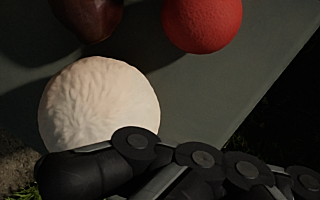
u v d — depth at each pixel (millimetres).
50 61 379
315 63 1060
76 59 376
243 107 368
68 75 301
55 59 378
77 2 303
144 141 117
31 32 375
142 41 365
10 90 391
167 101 375
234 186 110
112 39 368
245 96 365
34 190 1208
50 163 104
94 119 285
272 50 353
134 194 100
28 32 376
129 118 293
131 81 305
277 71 358
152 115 311
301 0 341
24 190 1201
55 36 373
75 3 304
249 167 117
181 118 377
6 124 400
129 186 115
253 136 1106
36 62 381
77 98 288
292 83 1056
